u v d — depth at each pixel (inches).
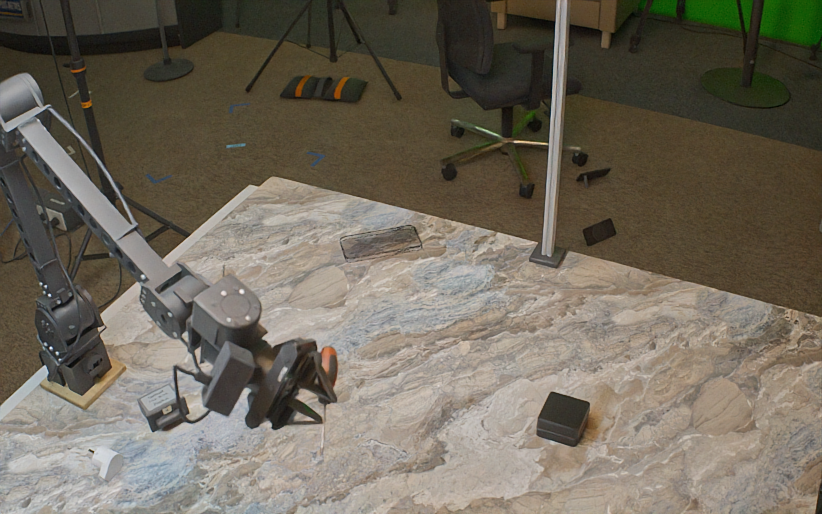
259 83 175.21
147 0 186.08
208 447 50.99
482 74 123.95
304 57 185.64
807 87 169.34
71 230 132.16
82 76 101.43
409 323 60.17
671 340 57.56
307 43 189.61
